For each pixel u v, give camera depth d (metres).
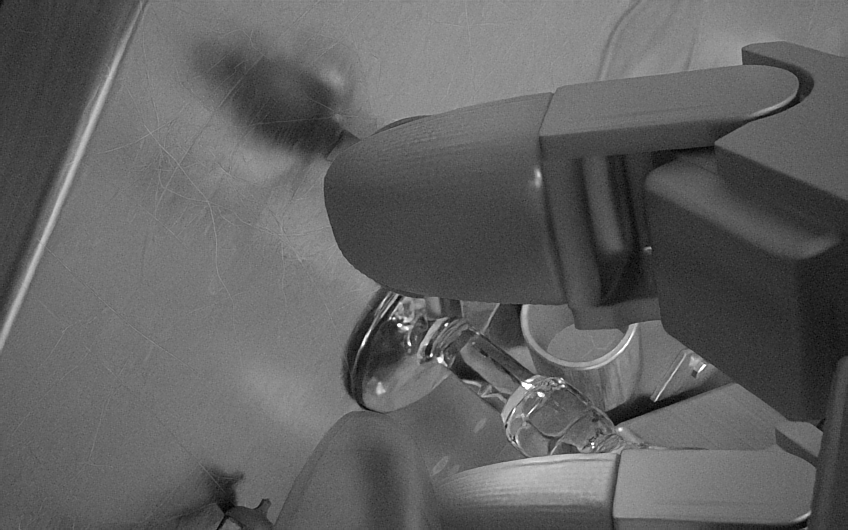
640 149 0.116
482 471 0.163
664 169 0.113
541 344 0.423
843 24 0.482
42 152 0.202
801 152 0.102
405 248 0.131
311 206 0.263
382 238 0.133
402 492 0.122
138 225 0.222
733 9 0.383
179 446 0.283
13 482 0.241
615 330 0.501
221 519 0.324
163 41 0.198
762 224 0.099
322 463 0.126
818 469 0.075
